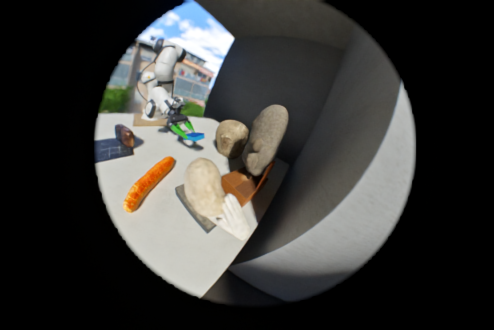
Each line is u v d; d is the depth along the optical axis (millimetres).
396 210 59
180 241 152
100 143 157
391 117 68
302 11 510
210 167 190
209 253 160
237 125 567
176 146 493
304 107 1206
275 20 800
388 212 69
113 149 201
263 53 1312
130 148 275
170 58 290
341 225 116
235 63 1584
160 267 73
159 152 380
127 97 5438
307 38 926
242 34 1320
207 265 130
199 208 153
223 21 988
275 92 1353
